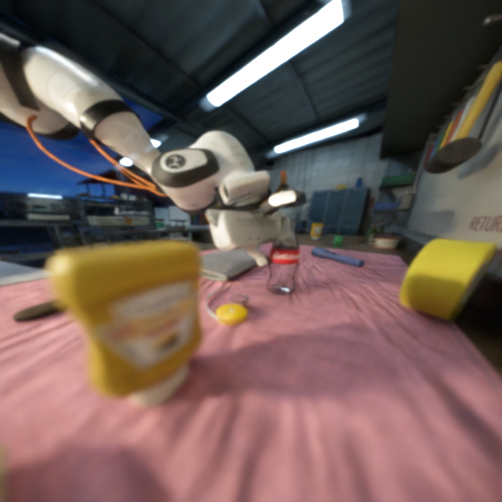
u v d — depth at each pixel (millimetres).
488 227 288
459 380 139
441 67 515
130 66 1623
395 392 128
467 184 397
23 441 95
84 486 80
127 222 1481
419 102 667
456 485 83
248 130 2815
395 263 528
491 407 119
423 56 482
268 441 98
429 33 423
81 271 68
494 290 229
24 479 81
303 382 134
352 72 1804
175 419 107
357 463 90
